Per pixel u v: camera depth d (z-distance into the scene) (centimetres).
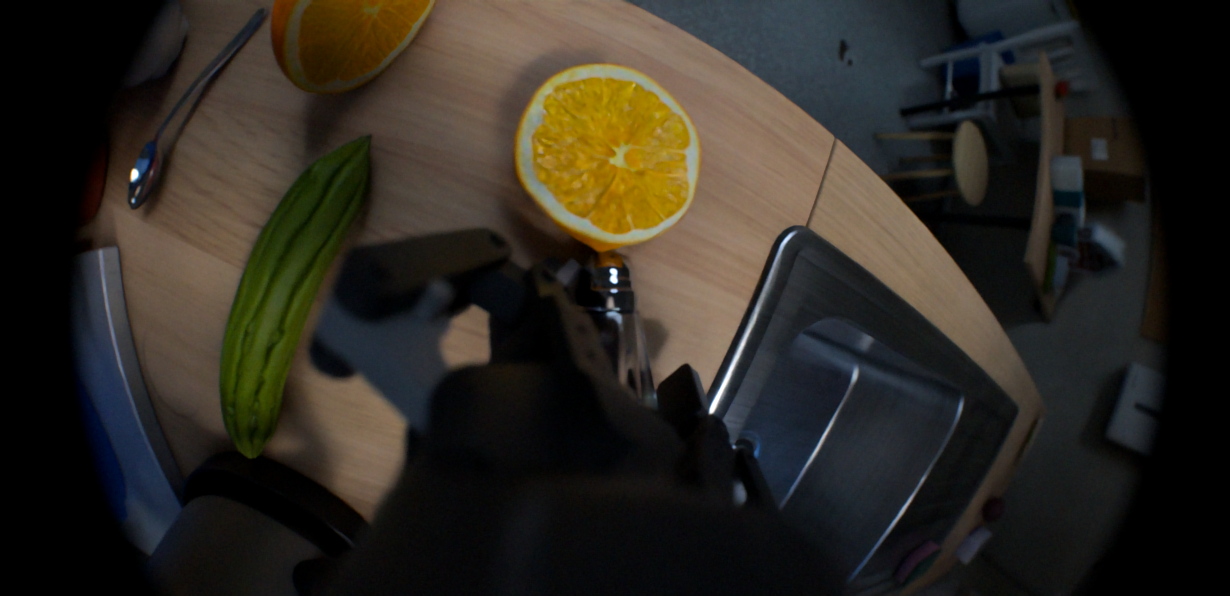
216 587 6.3
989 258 112.8
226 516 9.5
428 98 12.4
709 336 18.3
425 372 5.1
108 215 7.0
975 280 118.5
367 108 11.8
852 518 38.2
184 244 10.0
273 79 9.8
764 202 17.3
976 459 39.1
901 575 39.7
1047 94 52.6
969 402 30.3
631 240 13.0
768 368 19.6
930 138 96.7
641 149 12.2
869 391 43.6
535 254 15.2
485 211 14.3
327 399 14.2
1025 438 51.5
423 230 13.8
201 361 11.5
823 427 47.1
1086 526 40.4
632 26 13.6
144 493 9.2
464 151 13.4
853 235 19.3
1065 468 58.0
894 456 36.5
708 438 8.8
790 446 46.0
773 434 44.4
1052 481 61.1
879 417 40.7
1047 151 56.0
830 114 114.6
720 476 6.9
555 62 13.3
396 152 12.6
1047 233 63.2
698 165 12.8
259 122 10.2
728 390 19.0
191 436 11.8
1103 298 57.4
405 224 13.5
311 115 11.0
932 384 33.1
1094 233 51.4
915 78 121.5
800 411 44.7
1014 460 52.5
